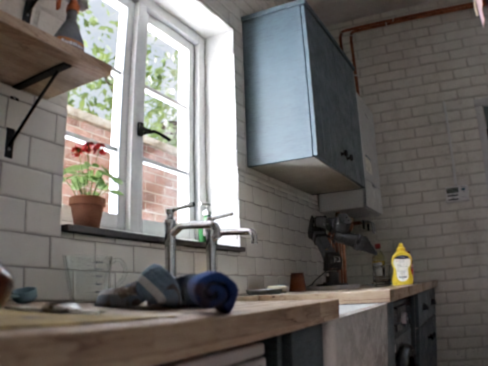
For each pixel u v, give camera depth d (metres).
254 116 2.044
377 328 1.243
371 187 2.790
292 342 0.760
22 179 1.006
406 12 3.216
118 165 1.560
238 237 1.882
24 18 1.041
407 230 2.992
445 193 2.876
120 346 0.380
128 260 1.292
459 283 2.763
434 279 2.849
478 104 2.860
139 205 1.601
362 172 2.538
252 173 2.067
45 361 0.309
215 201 1.962
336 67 2.354
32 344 0.302
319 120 1.960
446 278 2.810
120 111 1.599
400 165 3.083
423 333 2.204
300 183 2.384
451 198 2.851
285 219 2.308
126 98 1.633
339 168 2.134
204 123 2.047
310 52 1.989
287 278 2.244
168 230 1.338
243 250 1.839
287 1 2.820
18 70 0.927
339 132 2.218
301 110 1.938
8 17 0.749
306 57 1.969
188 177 1.935
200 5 1.861
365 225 3.136
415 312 2.098
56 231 1.077
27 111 1.036
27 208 1.009
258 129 2.023
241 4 2.195
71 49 0.887
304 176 2.233
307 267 2.496
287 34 2.030
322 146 1.947
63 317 0.475
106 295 0.785
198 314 0.569
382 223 3.080
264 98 2.034
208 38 2.130
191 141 1.984
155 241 1.373
